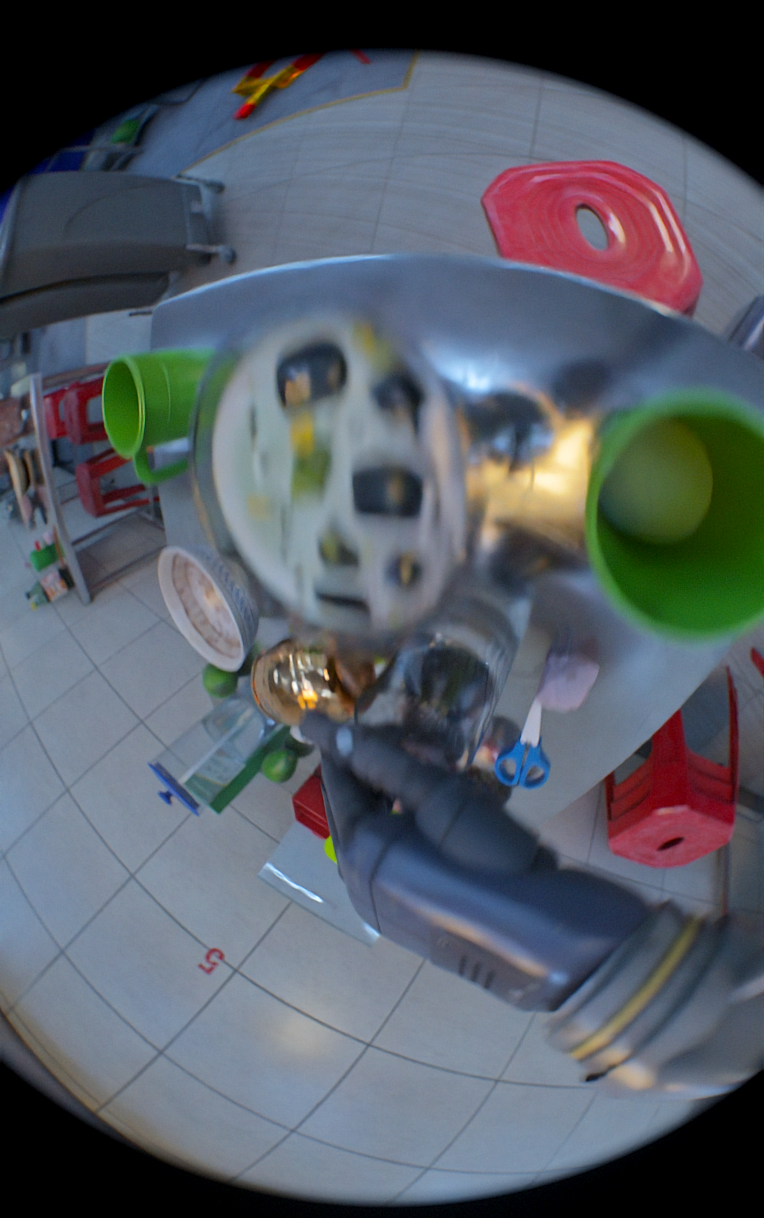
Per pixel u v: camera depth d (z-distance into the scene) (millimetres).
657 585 123
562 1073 243
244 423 88
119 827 582
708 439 102
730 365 84
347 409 73
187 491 346
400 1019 395
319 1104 206
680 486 136
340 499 88
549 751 289
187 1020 303
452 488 72
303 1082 248
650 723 221
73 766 645
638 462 143
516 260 264
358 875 95
